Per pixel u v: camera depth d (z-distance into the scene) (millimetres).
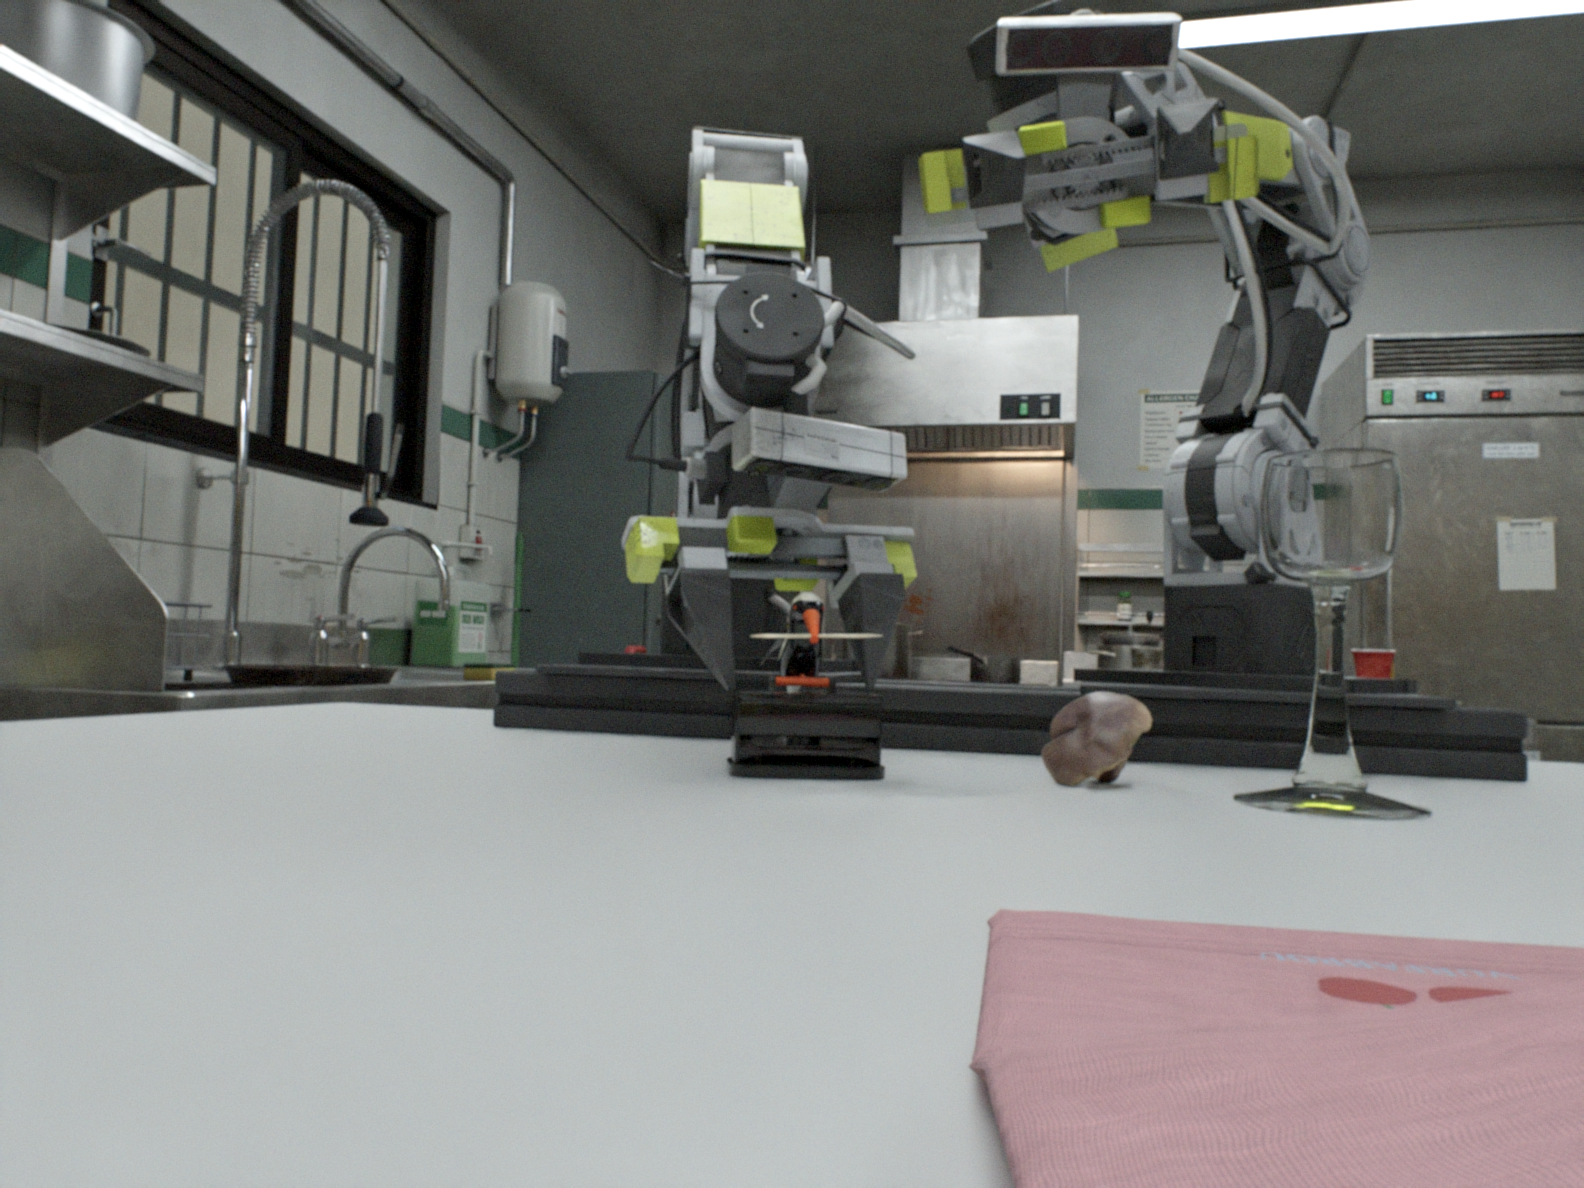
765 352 580
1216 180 576
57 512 1437
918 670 4500
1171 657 769
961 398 3882
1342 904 301
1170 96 674
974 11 3236
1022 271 4565
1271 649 726
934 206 590
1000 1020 180
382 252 2256
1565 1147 92
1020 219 579
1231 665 737
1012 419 3835
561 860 328
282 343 2647
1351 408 3761
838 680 780
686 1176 135
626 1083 163
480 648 3138
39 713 1423
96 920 244
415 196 3152
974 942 249
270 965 215
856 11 3255
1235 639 737
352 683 1833
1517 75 3489
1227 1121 115
